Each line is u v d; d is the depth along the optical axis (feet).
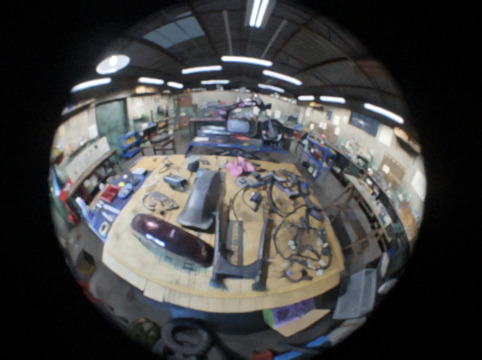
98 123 3.141
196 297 0.783
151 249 1.141
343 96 5.869
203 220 1.626
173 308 1.339
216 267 1.098
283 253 1.377
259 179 2.792
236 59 4.841
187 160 3.155
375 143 3.784
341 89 5.389
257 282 0.964
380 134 2.858
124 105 5.733
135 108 7.400
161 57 4.056
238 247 1.452
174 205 1.912
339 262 1.037
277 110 11.132
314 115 13.321
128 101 5.758
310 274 1.026
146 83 6.935
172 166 3.002
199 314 1.418
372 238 2.729
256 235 1.632
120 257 0.772
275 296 0.848
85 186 2.287
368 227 3.565
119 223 1.231
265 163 3.628
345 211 3.775
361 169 5.280
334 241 1.422
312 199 2.400
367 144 4.884
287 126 10.819
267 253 1.387
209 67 5.879
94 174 3.549
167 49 3.164
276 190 2.566
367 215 4.495
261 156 9.920
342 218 4.579
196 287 0.896
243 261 1.281
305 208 2.149
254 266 1.143
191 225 1.523
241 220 1.845
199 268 1.124
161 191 2.146
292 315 1.027
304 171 8.683
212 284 0.909
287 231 1.699
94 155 2.155
